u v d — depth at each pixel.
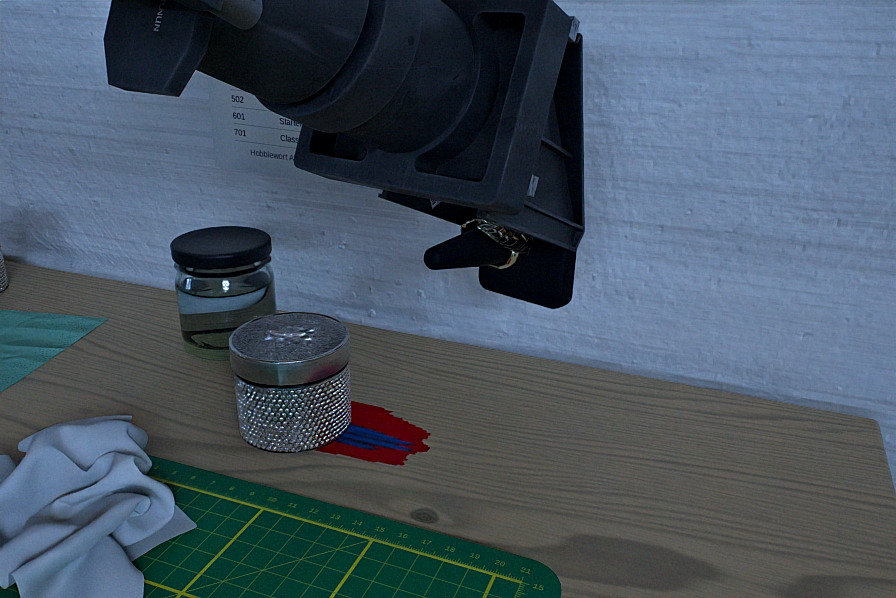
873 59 0.354
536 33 0.253
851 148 0.369
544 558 0.296
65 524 0.277
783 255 0.398
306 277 0.514
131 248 0.563
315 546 0.296
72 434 0.306
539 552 0.299
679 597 0.278
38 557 0.255
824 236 0.388
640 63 0.390
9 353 0.448
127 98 0.517
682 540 0.306
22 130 0.563
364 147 0.309
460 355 0.453
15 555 0.261
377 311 0.505
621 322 0.443
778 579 0.288
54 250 0.598
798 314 0.405
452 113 0.265
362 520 0.310
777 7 0.363
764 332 0.415
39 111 0.551
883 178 0.370
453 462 0.353
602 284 0.439
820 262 0.392
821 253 0.391
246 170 0.496
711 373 0.437
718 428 0.383
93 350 0.454
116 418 0.332
